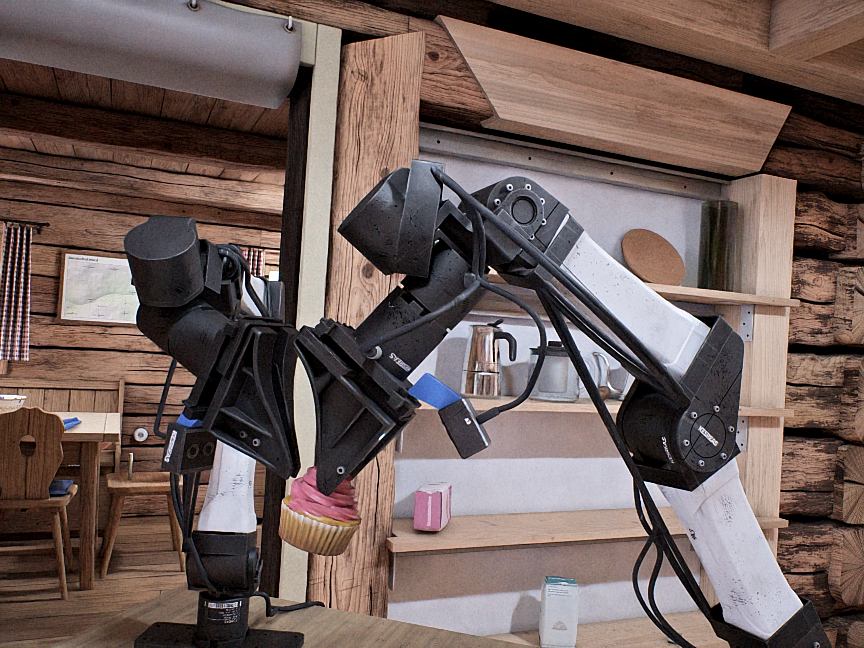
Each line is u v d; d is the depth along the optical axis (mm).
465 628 1719
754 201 1920
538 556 1798
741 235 1953
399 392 547
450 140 1693
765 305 1910
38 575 3613
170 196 4213
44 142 3725
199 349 609
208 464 654
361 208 532
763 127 1893
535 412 1792
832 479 2060
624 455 637
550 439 1810
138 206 4811
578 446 1844
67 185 4093
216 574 864
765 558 667
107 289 4730
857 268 2035
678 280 1847
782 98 2049
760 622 663
